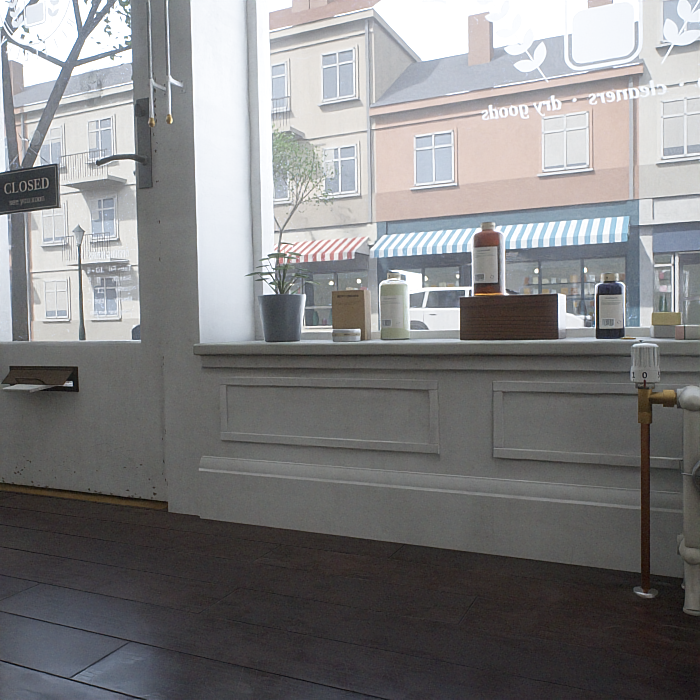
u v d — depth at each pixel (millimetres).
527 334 1512
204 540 1601
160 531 1679
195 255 1783
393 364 1548
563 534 1403
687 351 1278
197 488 1812
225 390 1753
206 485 1777
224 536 1629
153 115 1752
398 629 1115
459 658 1015
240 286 1959
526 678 956
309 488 1649
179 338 1816
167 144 1806
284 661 1016
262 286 2010
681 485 1323
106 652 1056
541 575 1340
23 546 1583
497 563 1411
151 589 1307
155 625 1148
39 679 978
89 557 1498
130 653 1051
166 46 1717
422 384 1529
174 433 1837
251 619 1164
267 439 1706
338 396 1626
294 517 1670
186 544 1574
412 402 1548
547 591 1260
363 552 1495
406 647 1053
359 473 1600
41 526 1742
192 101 1766
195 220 1778
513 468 1458
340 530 1618
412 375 1545
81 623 1162
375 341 1626
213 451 1785
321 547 1534
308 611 1192
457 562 1421
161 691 939
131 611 1207
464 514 1489
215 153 1852
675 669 971
